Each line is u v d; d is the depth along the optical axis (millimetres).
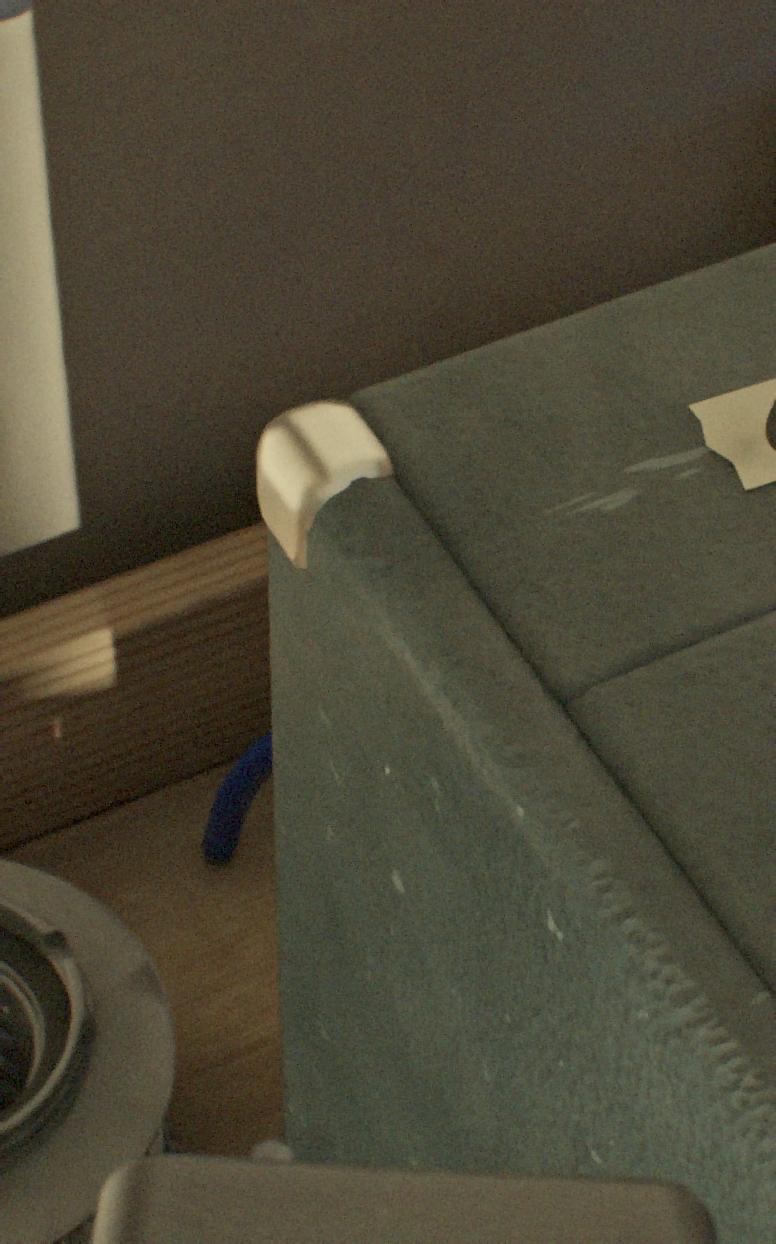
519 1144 400
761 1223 325
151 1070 585
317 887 447
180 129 608
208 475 697
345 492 381
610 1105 358
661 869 342
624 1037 344
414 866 396
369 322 687
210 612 674
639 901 339
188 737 705
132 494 687
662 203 714
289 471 384
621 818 347
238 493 708
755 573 375
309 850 444
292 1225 133
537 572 373
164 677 682
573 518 380
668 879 342
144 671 676
